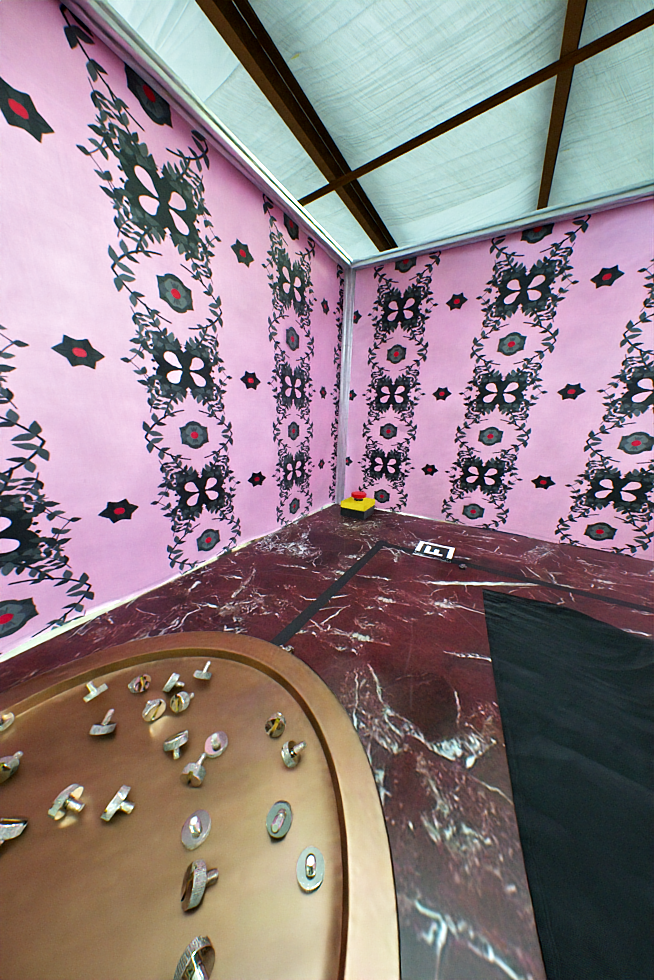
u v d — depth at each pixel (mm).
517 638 335
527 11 1517
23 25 225
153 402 363
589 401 521
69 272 275
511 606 393
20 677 271
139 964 131
